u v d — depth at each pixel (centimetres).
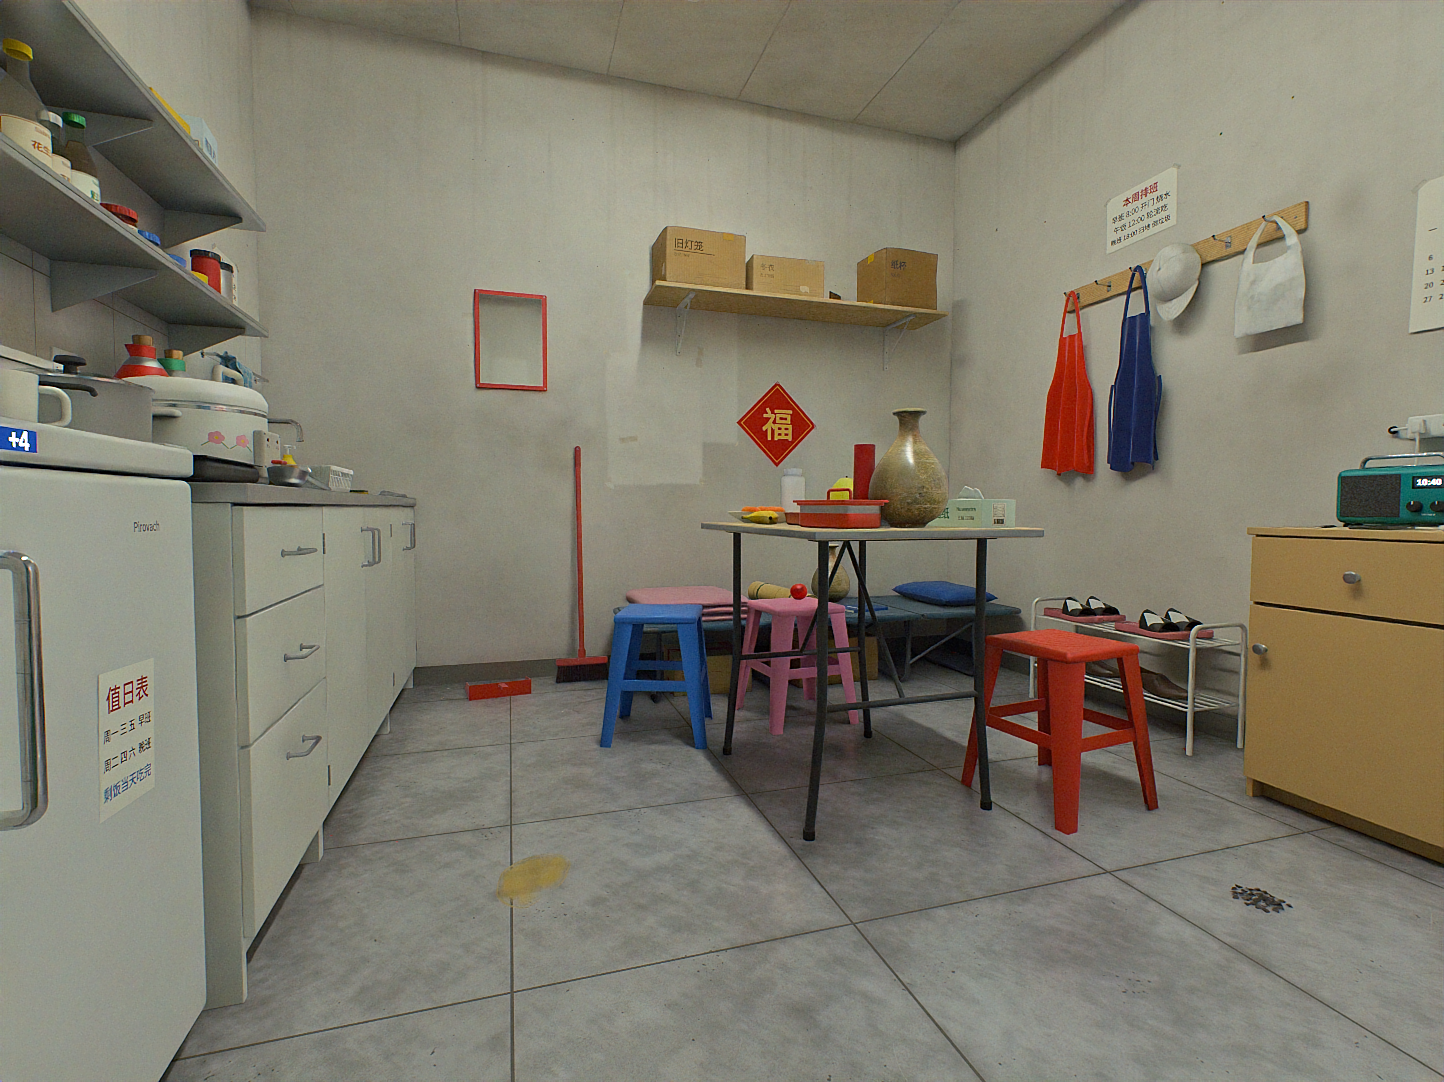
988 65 299.7
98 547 74.2
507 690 277.7
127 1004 78.8
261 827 109.2
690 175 321.1
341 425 281.6
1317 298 201.5
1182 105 241.1
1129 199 261.7
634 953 117.9
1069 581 291.9
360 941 120.9
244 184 257.4
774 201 334.2
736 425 333.3
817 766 157.7
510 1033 99.9
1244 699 219.8
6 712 60.4
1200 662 236.8
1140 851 153.7
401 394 287.9
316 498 139.3
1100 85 274.2
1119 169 266.1
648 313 317.9
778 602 251.6
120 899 77.7
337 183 277.4
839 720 247.9
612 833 161.3
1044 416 304.6
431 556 294.1
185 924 93.0
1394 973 113.5
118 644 77.8
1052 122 298.4
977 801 179.7
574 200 305.7
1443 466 165.5
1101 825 166.3
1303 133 204.6
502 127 295.3
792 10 267.0
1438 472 165.8
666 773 197.9
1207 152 232.7
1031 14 268.7
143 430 113.6
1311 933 124.1
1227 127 226.1
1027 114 312.6
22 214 123.0
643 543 321.9
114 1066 76.2
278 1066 93.8
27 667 57.1
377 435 285.8
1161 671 251.1
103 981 74.3
